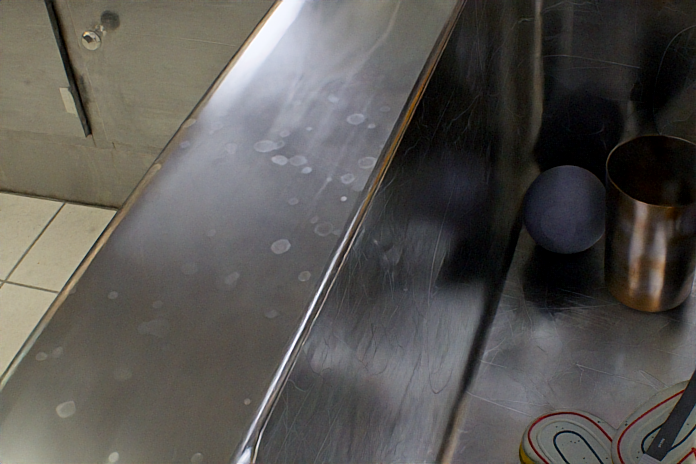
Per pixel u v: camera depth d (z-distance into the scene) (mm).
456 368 566
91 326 316
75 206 1830
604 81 646
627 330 620
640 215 574
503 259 674
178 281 329
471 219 542
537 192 647
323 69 417
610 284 638
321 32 440
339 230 339
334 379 341
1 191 1894
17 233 1789
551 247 649
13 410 292
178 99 1541
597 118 668
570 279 659
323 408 334
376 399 401
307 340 308
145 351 306
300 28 445
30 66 1596
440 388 529
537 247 685
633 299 626
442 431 555
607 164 600
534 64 641
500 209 634
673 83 629
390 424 431
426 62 412
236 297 320
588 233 638
